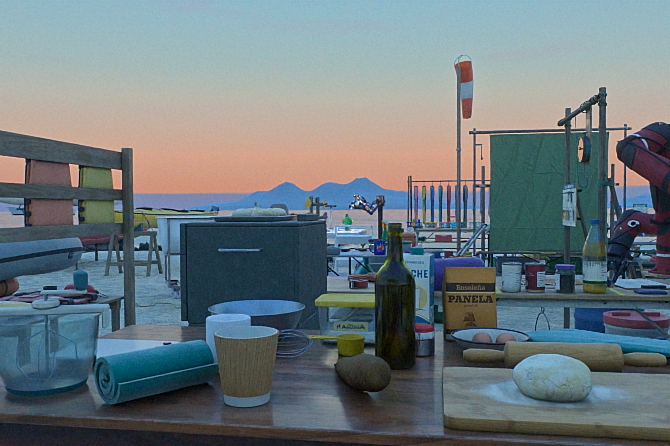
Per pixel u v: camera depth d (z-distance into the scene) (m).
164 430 0.898
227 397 0.964
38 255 6.460
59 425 0.927
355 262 7.019
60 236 3.720
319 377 1.123
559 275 2.361
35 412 0.938
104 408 0.955
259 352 0.946
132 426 0.906
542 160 6.680
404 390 1.039
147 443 0.942
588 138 4.463
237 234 1.796
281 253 1.776
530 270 2.385
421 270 1.395
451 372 1.084
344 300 1.405
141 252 15.412
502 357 1.151
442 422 0.883
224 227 1.803
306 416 0.912
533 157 6.695
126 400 0.974
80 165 4.052
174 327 1.612
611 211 6.650
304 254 1.844
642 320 3.203
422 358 1.261
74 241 6.949
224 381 0.960
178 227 7.235
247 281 1.796
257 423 0.883
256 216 1.888
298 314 1.409
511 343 1.149
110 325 5.624
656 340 1.268
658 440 0.809
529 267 2.388
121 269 10.326
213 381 1.101
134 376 0.970
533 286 2.379
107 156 4.251
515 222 6.750
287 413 0.926
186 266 1.829
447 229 9.291
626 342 1.234
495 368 1.109
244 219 1.871
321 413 0.925
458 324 1.415
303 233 1.831
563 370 0.914
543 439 0.815
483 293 1.411
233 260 1.801
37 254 6.455
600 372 1.078
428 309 1.393
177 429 0.894
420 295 1.397
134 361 0.981
